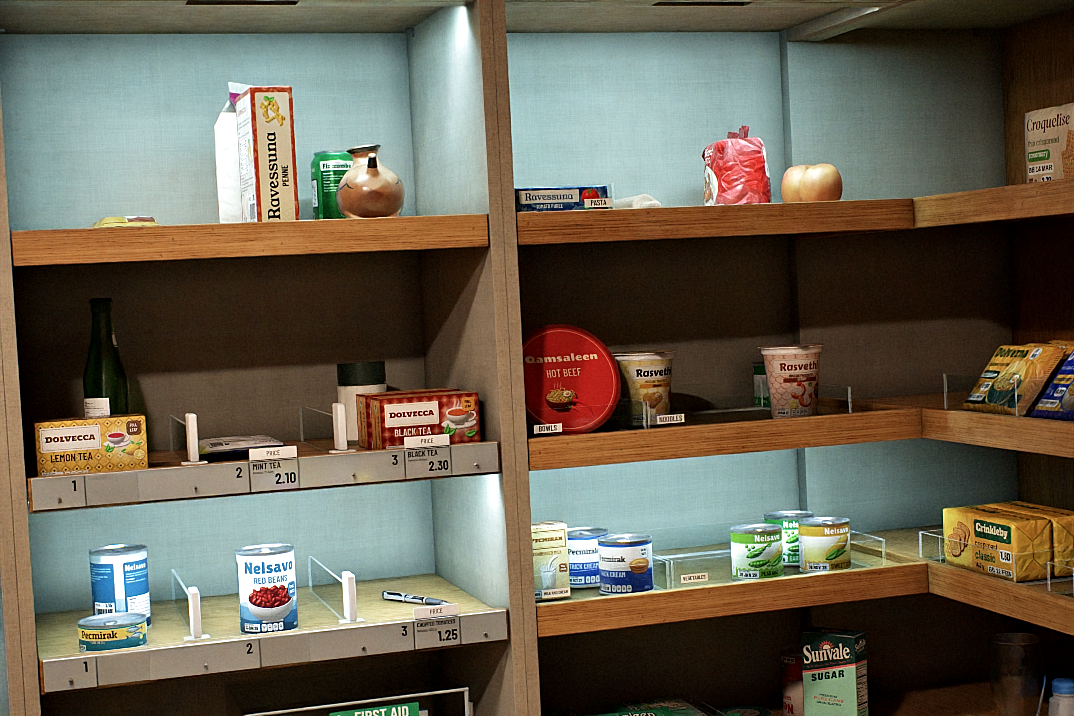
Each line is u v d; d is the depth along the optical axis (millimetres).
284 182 2190
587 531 2429
